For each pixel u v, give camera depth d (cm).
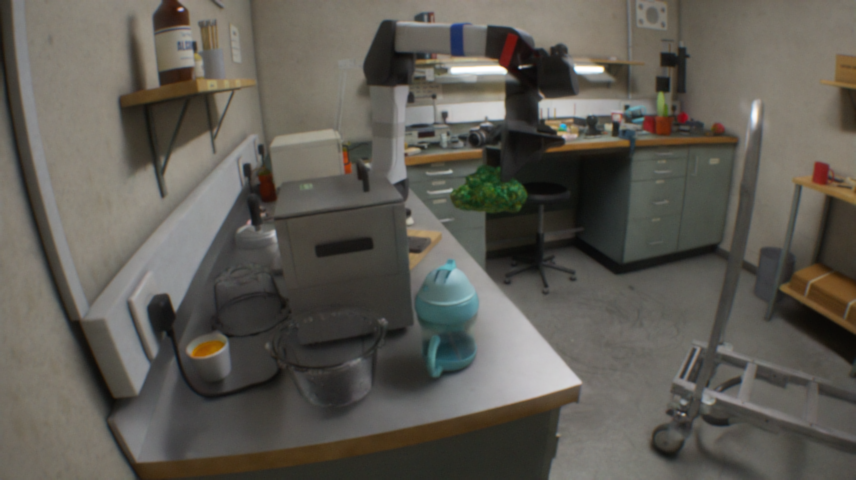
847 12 145.3
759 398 149.5
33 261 32.3
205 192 86.5
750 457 123.6
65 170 39.6
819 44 169.1
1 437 22.8
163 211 71.8
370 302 65.3
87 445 35.2
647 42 272.0
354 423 50.8
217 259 101.1
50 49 35.4
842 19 149.8
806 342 175.9
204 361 55.8
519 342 64.5
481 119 260.1
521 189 65.5
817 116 183.1
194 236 75.3
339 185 69.9
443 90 253.1
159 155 70.2
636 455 136.7
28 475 24.6
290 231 58.6
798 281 181.1
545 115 268.9
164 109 75.6
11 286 28.4
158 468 43.9
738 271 135.1
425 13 214.6
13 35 26.6
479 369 59.3
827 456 112.3
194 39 98.7
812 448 118.1
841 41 154.9
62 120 39.0
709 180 252.8
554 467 137.6
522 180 279.5
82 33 42.4
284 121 237.3
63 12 37.2
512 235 298.8
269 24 215.9
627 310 226.7
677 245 264.1
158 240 59.1
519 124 66.6
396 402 54.1
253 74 210.9
